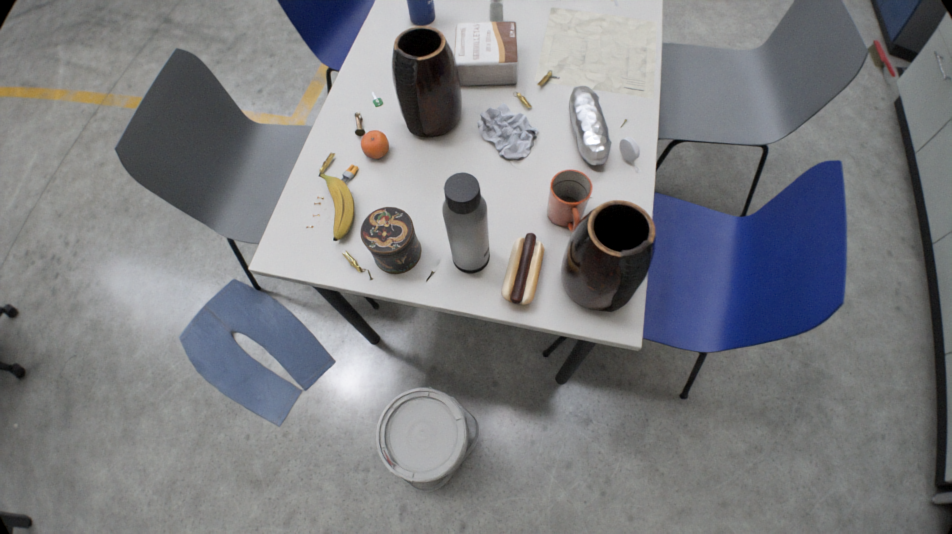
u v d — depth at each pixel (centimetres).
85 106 219.9
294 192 100.4
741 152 188.5
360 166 102.4
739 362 153.9
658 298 118.3
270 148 143.7
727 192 180.9
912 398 144.6
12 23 271.3
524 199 97.1
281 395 155.9
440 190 98.9
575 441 146.5
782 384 150.0
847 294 161.5
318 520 139.8
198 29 237.5
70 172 202.0
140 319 169.6
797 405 146.9
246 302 170.3
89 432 152.4
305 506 141.6
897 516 129.5
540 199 96.9
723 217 126.0
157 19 245.0
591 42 115.1
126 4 255.3
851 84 203.2
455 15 121.3
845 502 133.4
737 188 181.5
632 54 112.9
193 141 123.9
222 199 134.0
